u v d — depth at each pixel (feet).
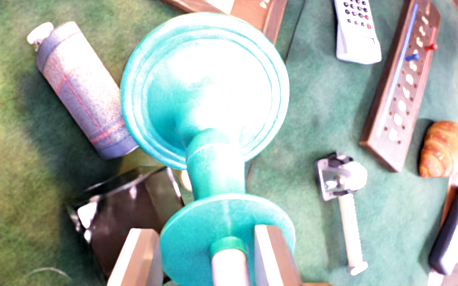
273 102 0.757
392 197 1.737
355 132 1.634
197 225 0.413
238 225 0.419
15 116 1.002
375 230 1.667
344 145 1.596
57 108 1.059
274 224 0.424
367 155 1.664
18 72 1.010
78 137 1.084
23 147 1.008
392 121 1.678
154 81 0.703
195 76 0.671
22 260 0.987
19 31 1.015
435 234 1.908
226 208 0.404
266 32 1.363
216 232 0.421
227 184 0.490
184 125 0.637
